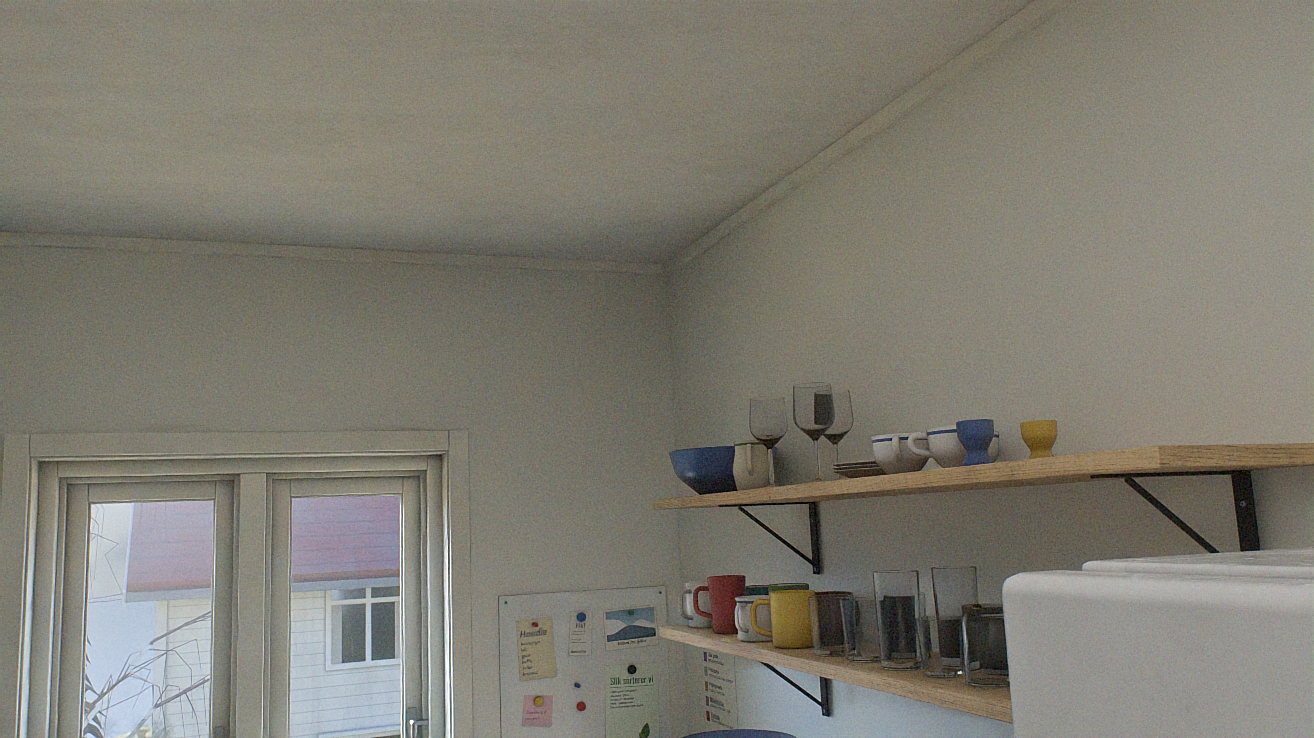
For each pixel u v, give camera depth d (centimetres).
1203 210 127.3
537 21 153.4
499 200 235.3
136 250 252.6
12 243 243.0
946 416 175.2
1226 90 124.4
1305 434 114.5
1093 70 144.6
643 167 217.6
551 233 263.2
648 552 285.8
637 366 292.8
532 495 277.3
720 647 200.4
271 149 199.2
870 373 197.6
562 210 244.6
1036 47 155.5
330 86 172.5
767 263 239.4
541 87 176.3
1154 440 133.9
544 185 226.4
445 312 276.7
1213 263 125.8
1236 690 47.0
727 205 246.1
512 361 280.9
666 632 227.8
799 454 223.9
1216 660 48.0
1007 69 161.6
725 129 198.5
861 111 192.5
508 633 268.6
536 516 276.8
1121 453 106.3
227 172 210.6
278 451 256.3
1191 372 128.6
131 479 255.1
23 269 244.7
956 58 170.4
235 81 169.3
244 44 156.8
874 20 157.5
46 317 244.8
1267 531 118.7
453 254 277.8
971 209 169.5
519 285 284.7
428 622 272.0
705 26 157.1
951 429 142.5
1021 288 158.0
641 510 286.9
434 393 272.6
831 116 194.3
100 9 145.1
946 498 175.0
